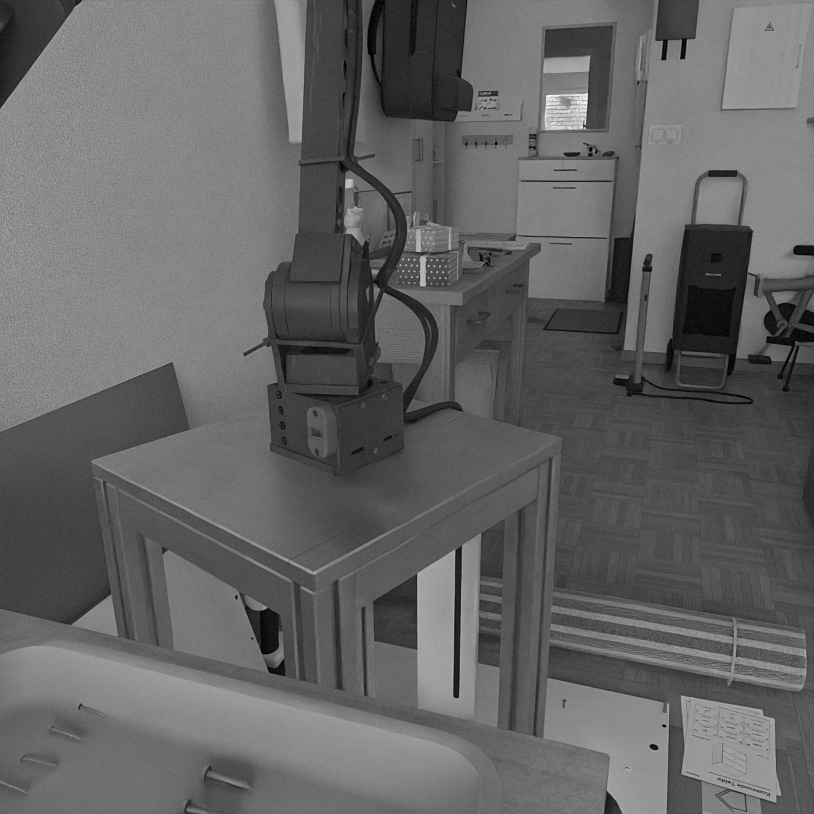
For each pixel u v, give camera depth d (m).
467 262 1.764
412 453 0.711
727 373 3.575
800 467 2.539
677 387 3.416
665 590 1.831
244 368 1.573
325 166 0.629
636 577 1.888
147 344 1.270
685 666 1.503
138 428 1.243
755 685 1.502
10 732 0.404
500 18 5.252
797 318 3.326
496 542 2.063
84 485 1.128
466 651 1.096
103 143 1.127
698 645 1.485
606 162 5.075
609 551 2.012
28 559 1.027
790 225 3.421
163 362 1.315
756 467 2.542
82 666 0.419
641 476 2.478
